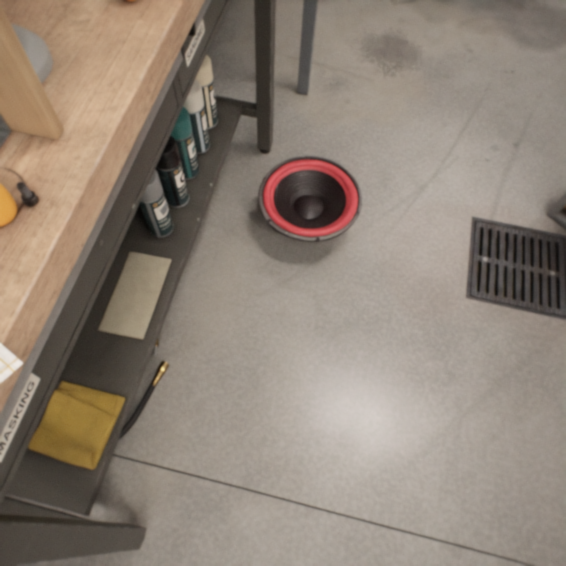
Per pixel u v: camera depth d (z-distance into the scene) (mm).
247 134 1674
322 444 1216
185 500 1153
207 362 1304
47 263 410
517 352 1339
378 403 1266
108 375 1084
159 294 1176
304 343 1335
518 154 1661
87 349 1110
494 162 1642
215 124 1422
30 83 409
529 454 1219
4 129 466
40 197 435
